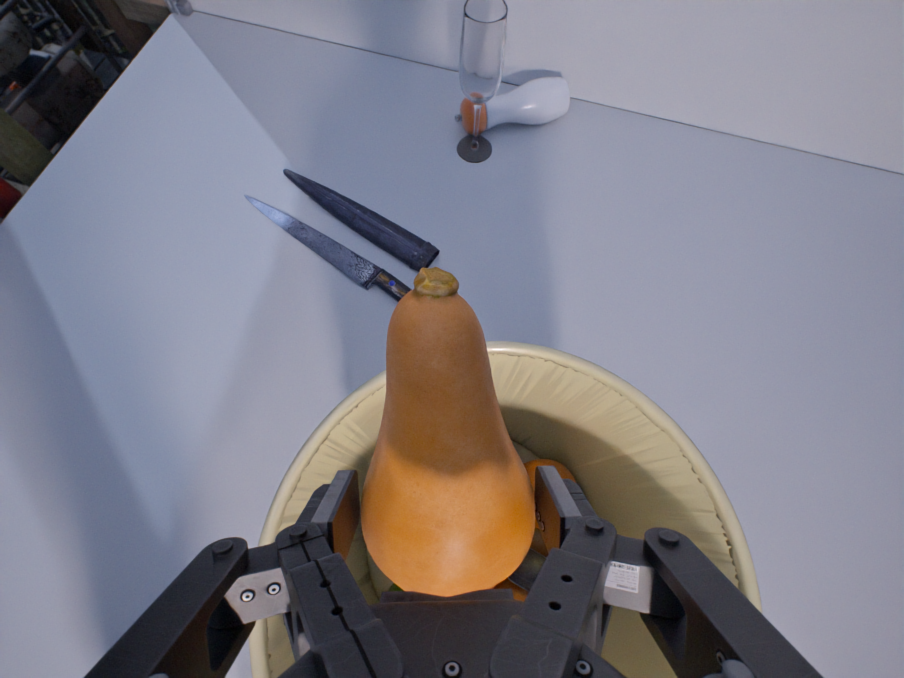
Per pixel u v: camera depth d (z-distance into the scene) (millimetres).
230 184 683
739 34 596
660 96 706
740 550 226
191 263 633
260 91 754
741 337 599
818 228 664
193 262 634
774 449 546
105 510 515
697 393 571
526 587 422
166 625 92
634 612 333
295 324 601
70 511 514
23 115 1516
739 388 574
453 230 657
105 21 2050
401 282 609
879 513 521
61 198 671
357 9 727
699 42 620
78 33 1491
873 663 468
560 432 398
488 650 86
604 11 620
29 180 1069
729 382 577
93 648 466
